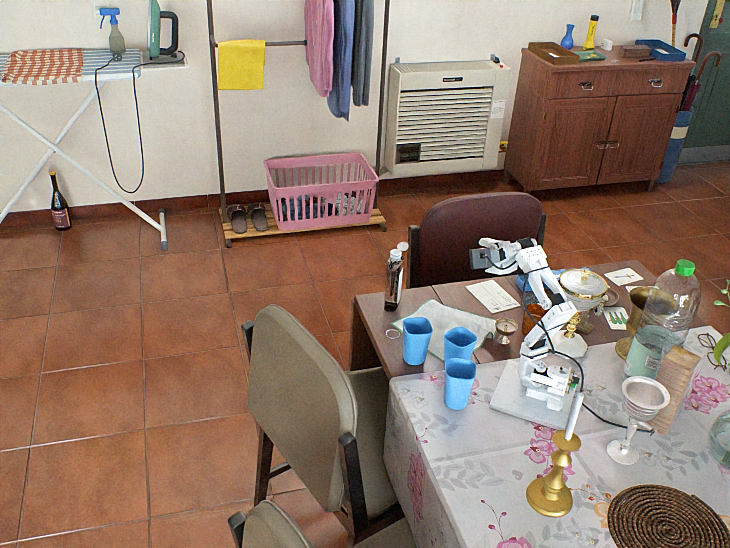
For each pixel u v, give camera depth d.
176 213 3.681
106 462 2.277
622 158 3.930
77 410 2.465
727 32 4.046
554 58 3.482
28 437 2.348
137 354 2.731
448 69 3.557
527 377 1.520
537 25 3.695
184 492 2.192
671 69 3.683
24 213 3.486
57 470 2.238
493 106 3.706
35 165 3.381
